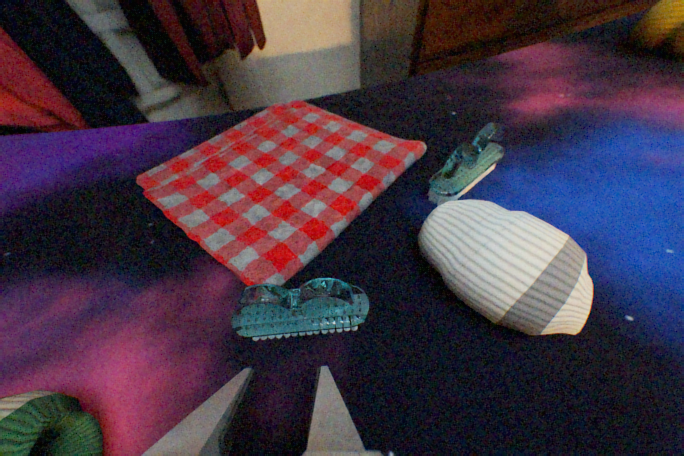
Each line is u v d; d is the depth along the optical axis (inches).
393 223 9.53
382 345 7.00
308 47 33.57
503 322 6.40
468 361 6.67
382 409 6.20
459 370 6.56
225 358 7.14
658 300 7.39
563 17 22.21
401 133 13.00
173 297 8.39
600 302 7.39
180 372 7.06
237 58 32.19
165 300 8.35
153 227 10.31
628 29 16.55
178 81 29.86
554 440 5.82
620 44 15.70
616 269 7.93
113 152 13.57
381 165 10.64
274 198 9.93
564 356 6.67
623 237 8.53
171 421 6.47
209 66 32.52
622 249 8.29
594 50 15.72
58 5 23.33
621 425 5.96
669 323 7.06
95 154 13.52
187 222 9.37
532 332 6.16
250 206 9.75
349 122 13.32
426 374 6.54
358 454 3.45
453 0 19.13
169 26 18.40
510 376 6.45
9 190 12.09
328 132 12.45
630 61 14.56
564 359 6.63
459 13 19.79
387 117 14.01
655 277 7.75
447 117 13.48
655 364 6.57
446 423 6.00
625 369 6.51
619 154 10.71
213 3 19.05
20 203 11.56
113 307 8.37
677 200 9.23
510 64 16.05
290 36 32.38
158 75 30.11
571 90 13.70
